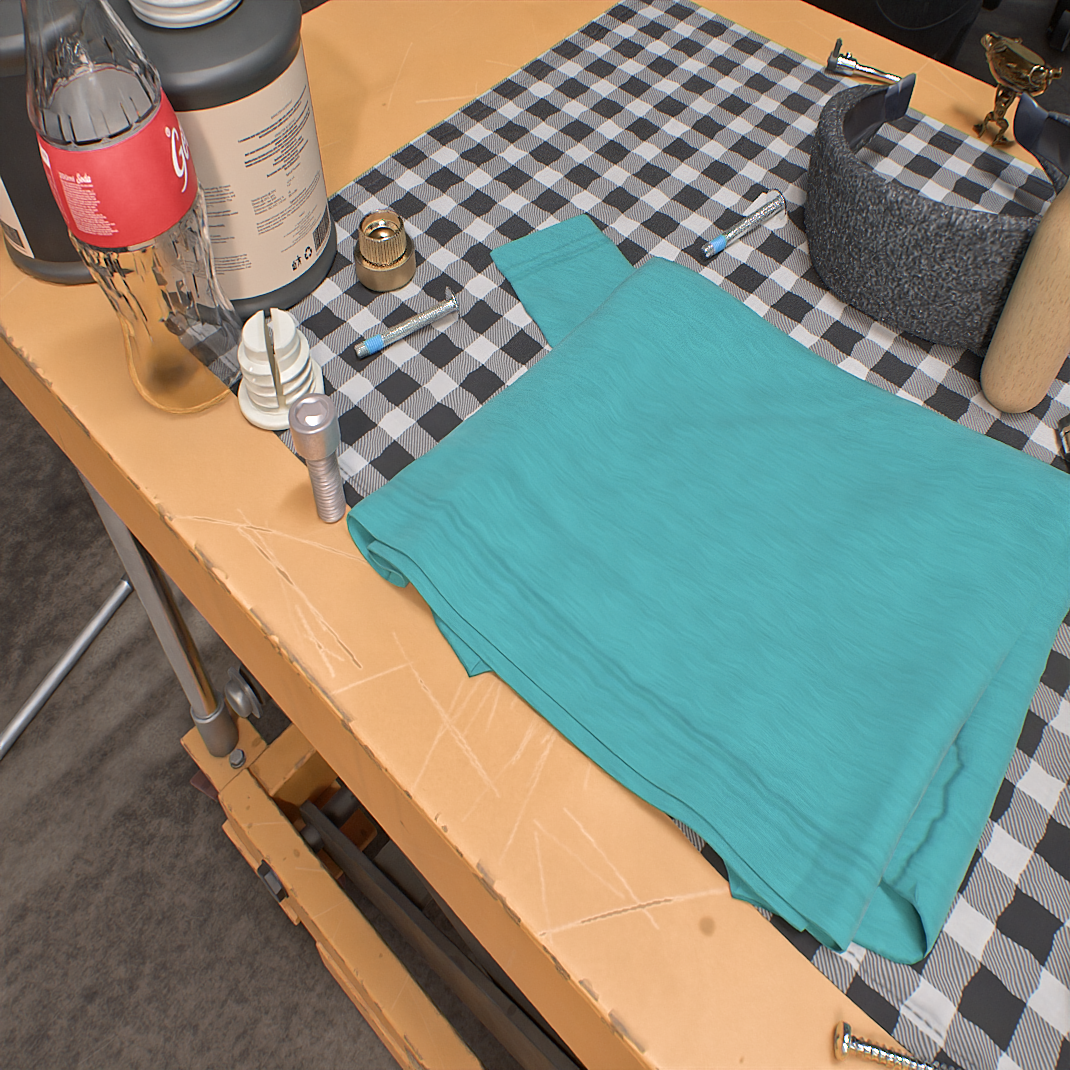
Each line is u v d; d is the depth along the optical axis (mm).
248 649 378
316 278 439
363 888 845
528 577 343
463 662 331
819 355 418
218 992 1031
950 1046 263
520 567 345
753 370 402
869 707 309
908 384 408
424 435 392
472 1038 1005
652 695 320
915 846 282
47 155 320
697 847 293
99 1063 992
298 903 830
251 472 382
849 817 288
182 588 418
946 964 275
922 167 498
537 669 326
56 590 1327
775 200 465
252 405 396
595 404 384
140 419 398
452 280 447
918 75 550
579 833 298
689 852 294
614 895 287
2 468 1453
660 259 428
